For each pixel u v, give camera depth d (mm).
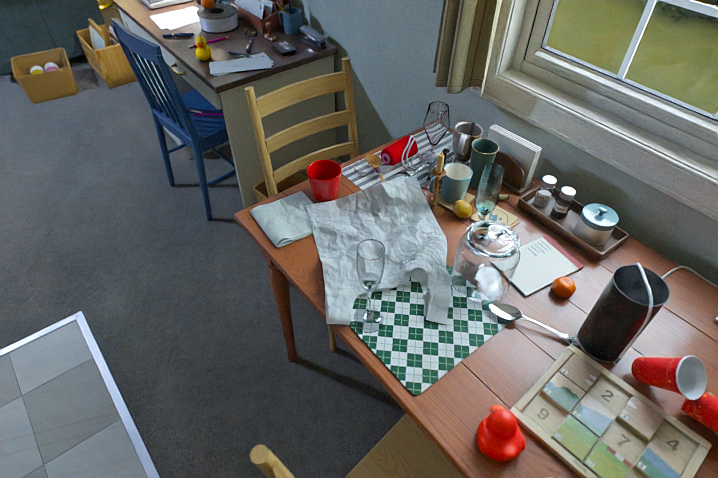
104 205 2476
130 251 2251
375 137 2193
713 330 1080
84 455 1600
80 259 2213
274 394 1757
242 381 1792
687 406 908
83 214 2427
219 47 2073
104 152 2800
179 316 1995
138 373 1812
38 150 2809
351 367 1836
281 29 2212
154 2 2354
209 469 1572
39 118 3051
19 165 2707
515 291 1154
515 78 1476
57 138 2897
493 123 1603
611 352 991
